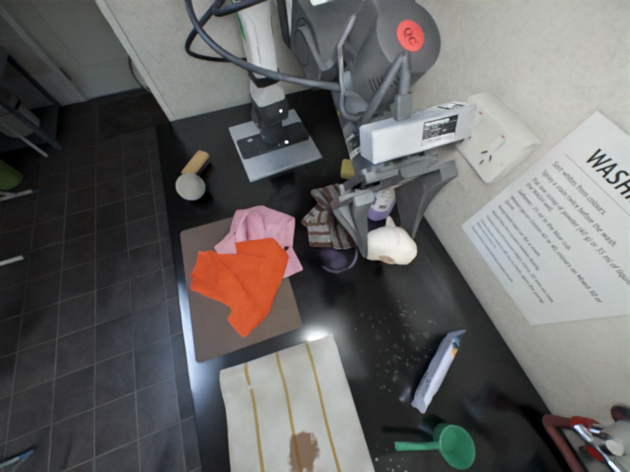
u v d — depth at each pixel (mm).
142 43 589
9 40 1666
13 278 1445
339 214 326
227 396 439
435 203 565
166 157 688
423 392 416
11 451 1109
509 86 340
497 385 461
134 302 1394
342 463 406
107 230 1585
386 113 257
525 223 378
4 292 1410
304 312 513
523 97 328
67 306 1380
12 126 1739
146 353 1284
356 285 539
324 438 420
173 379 1235
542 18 284
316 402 442
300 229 596
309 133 733
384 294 531
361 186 304
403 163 235
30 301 1390
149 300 1399
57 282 1438
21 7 1567
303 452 411
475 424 435
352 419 432
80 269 1473
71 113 2040
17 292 1411
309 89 819
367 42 198
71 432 1140
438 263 563
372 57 195
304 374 455
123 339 1311
